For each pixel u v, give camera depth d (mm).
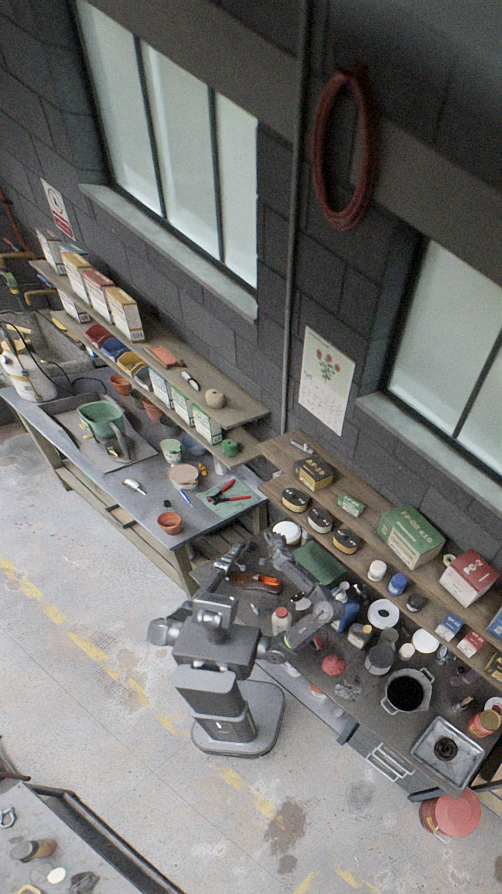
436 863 2451
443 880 2413
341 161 1075
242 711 1739
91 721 2113
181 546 2105
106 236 1776
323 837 2288
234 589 2017
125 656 2347
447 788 1930
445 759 1981
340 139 1039
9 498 2512
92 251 1909
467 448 1644
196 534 2112
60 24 1303
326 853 2251
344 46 902
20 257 2105
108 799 1973
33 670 2114
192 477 2186
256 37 977
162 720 2260
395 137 975
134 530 2550
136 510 2038
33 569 2367
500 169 915
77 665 2217
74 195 1715
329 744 2579
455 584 1691
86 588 2443
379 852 2361
